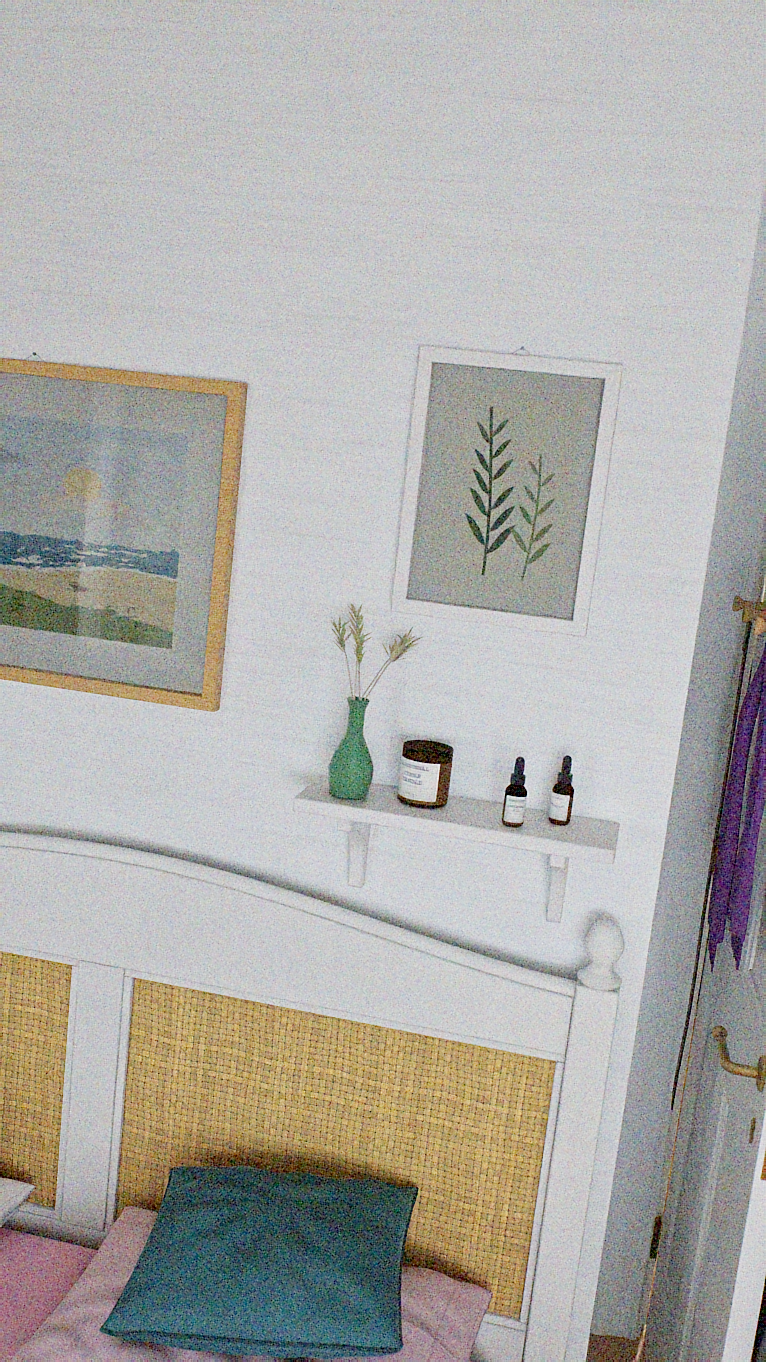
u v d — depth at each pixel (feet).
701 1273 7.518
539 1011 6.617
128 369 6.832
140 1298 5.830
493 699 6.687
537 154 6.237
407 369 6.524
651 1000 9.035
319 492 6.715
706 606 8.552
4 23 6.692
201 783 7.102
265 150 6.508
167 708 7.077
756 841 6.412
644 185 6.155
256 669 6.935
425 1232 6.998
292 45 6.403
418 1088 6.880
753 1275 6.180
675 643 6.447
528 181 6.265
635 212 6.183
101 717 7.168
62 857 7.060
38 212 6.806
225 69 6.489
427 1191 6.959
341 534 6.724
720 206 6.098
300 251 6.548
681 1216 8.527
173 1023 7.129
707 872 8.850
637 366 6.286
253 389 6.707
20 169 6.792
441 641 6.698
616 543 6.434
